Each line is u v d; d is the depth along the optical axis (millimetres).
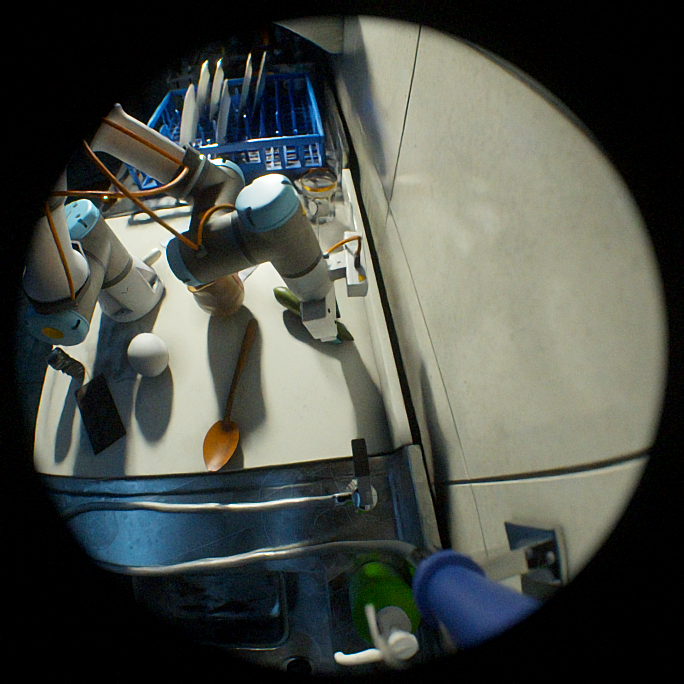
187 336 507
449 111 226
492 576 152
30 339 1440
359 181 655
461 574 121
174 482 403
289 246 298
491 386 221
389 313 513
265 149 774
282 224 275
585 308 129
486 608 83
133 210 667
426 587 137
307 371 482
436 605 117
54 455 400
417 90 278
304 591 562
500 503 216
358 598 278
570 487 144
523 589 180
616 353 114
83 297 339
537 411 171
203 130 838
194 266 303
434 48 220
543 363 163
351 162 730
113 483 396
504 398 205
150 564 352
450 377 294
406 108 318
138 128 265
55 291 295
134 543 363
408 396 448
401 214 391
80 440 416
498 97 161
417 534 321
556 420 155
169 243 305
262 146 645
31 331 319
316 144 768
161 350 445
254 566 362
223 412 448
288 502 380
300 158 690
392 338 509
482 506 245
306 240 307
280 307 539
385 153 426
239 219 284
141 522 378
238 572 357
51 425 422
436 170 270
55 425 423
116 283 459
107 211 668
